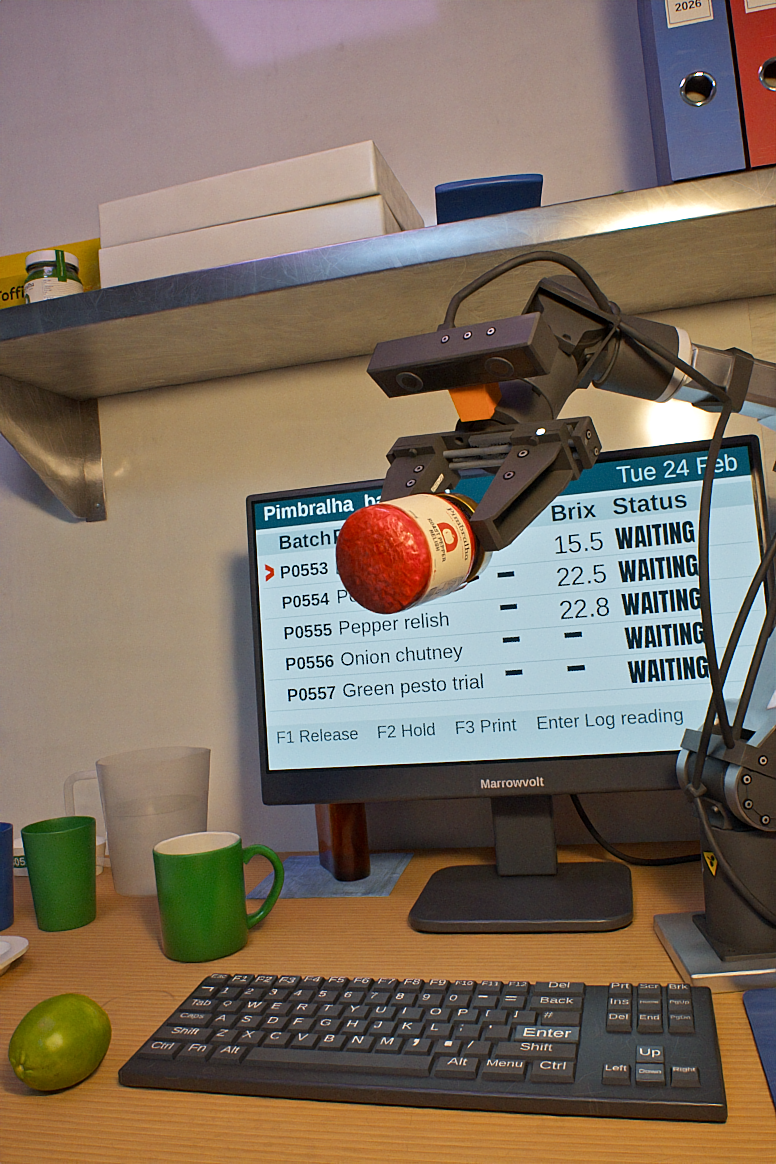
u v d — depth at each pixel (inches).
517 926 31.27
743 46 30.00
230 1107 21.83
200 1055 23.20
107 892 40.64
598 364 26.98
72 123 48.19
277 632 36.58
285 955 31.42
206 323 37.10
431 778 34.63
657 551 33.30
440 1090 20.89
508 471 22.39
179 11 46.74
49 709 48.44
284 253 34.03
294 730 36.06
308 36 45.07
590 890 33.61
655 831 41.16
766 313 40.00
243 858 32.84
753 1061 21.68
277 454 45.42
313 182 34.89
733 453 32.95
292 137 45.26
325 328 39.28
